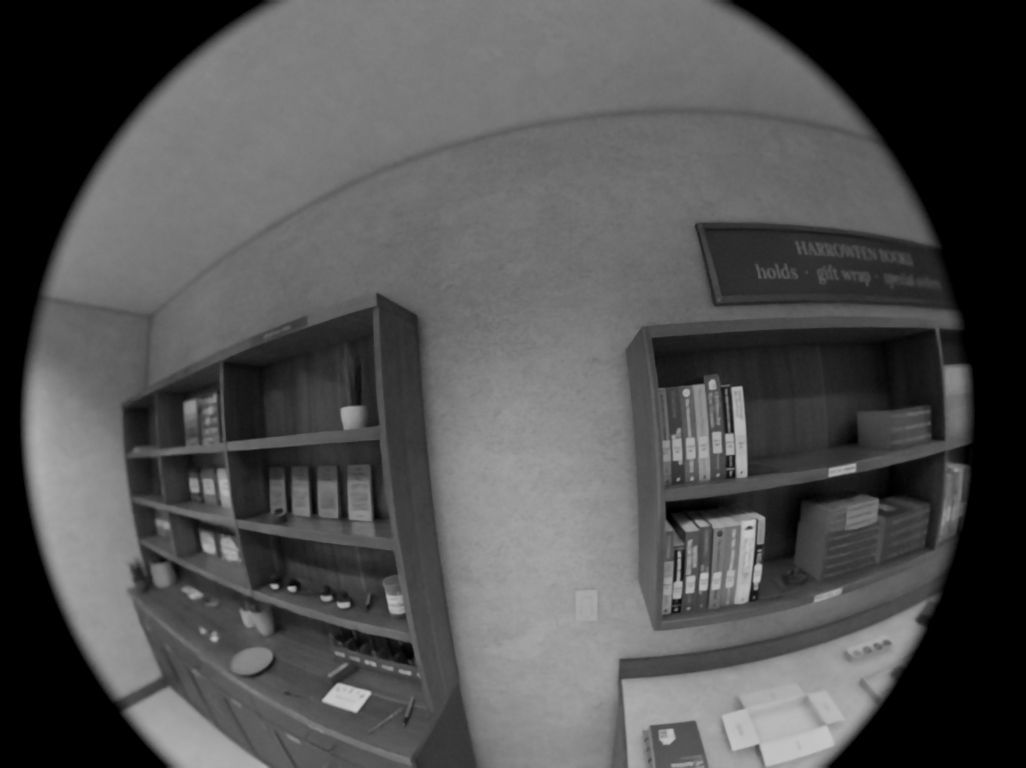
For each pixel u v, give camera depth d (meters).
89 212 0.568
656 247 0.837
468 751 0.948
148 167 0.585
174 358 1.497
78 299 1.007
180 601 1.267
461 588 1.007
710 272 0.783
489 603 0.984
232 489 1.009
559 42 0.566
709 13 0.365
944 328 0.376
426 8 0.433
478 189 0.971
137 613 1.222
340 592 0.975
